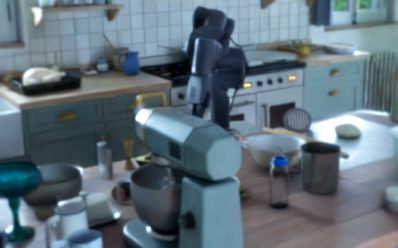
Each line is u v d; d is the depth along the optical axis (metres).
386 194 1.683
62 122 3.307
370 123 2.571
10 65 3.707
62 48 3.862
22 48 3.735
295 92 4.181
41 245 1.531
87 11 3.901
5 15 3.729
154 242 1.457
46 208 1.760
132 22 4.088
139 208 1.445
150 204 1.415
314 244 1.504
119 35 4.057
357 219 1.641
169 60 4.232
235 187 1.305
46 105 3.210
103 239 1.557
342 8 9.314
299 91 4.199
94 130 3.420
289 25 4.840
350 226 1.600
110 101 3.436
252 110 4.007
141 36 4.147
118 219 1.675
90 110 3.389
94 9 3.710
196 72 2.138
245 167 2.067
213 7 4.413
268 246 1.501
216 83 2.723
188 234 1.328
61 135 3.319
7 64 3.695
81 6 3.683
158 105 3.622
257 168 2.054
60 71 3.643
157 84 3.549
